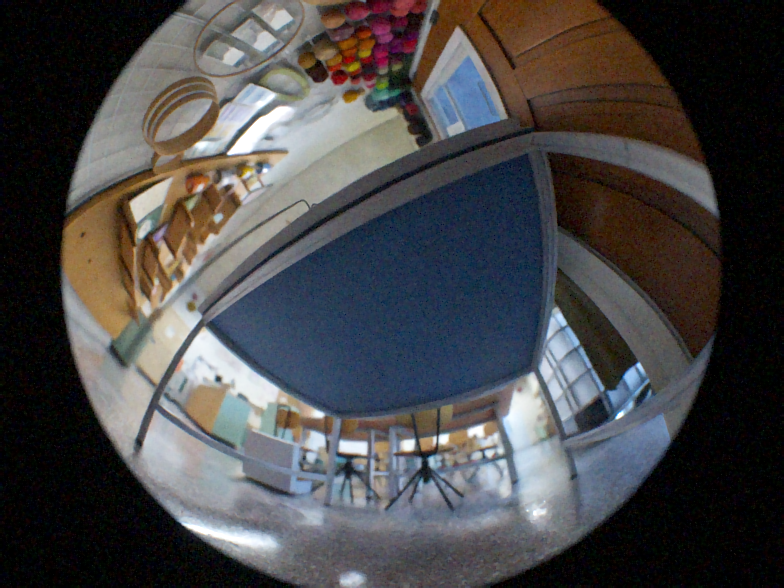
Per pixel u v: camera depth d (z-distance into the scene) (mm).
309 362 648
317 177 3030
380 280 448
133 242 247
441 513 359
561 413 873
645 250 146
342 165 2946
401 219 374
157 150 194
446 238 395
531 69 222
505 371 731
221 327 580
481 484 821
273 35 220
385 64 682
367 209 338
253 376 5115
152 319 61
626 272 220
